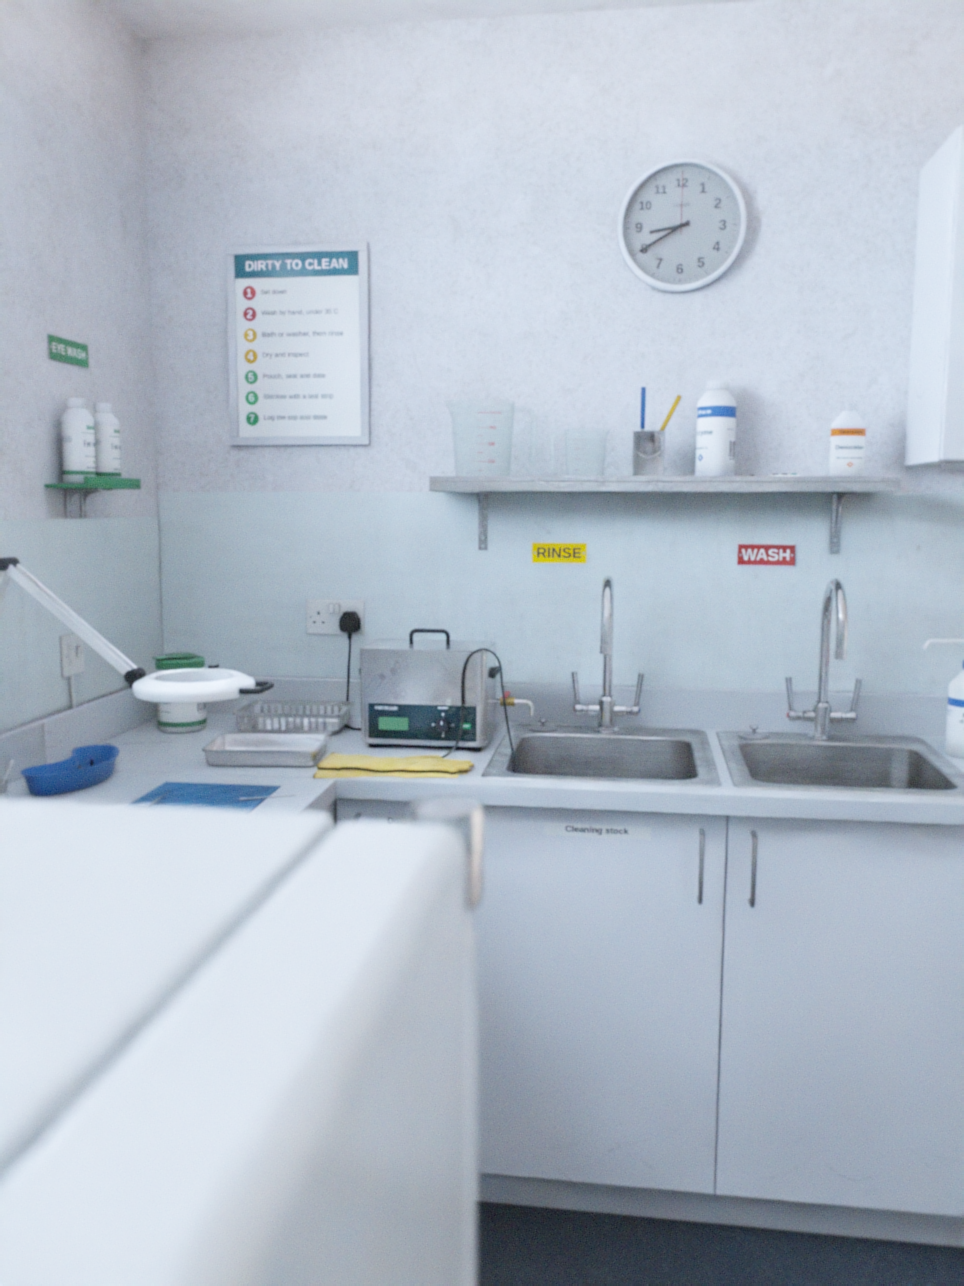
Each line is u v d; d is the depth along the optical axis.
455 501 2.560
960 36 2.281
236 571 2.659
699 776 2.064
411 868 0.253
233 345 2.576
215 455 2.631
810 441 2.430
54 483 2.195
